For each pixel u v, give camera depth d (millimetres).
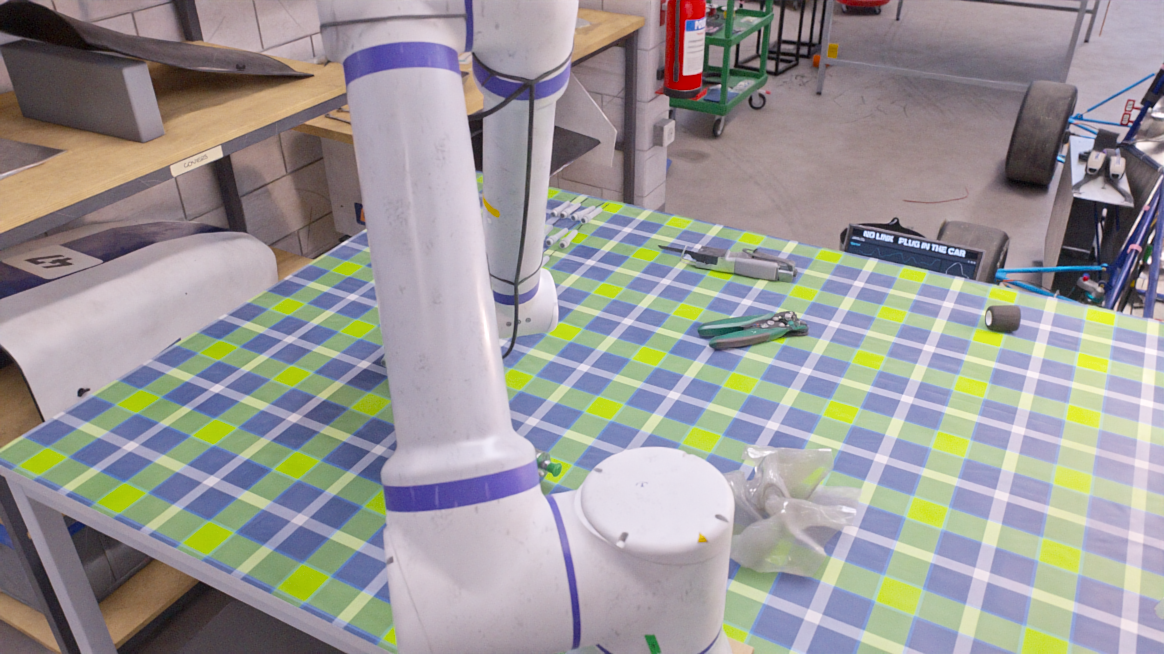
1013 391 1625
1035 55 6188
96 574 2189
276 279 2532
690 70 3575
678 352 1729
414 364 921
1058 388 1633
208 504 1395
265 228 3070
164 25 2568
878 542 1326
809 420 1559
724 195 4382
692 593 946
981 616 1217
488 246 1315
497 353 961
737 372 1675
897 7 6883
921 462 1470
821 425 1547
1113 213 3407
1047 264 3537
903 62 6084
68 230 2483
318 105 2233
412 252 918
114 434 1534
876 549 1315
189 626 2294
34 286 1988
